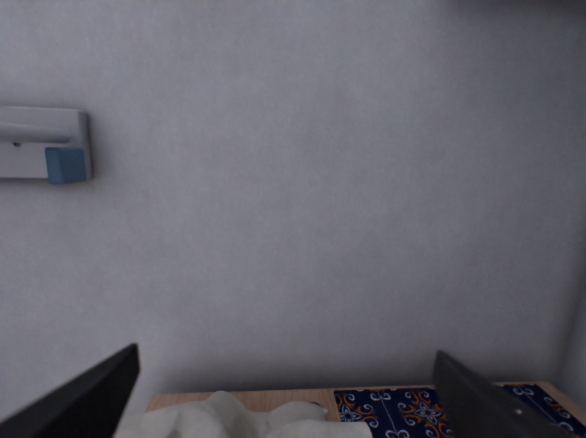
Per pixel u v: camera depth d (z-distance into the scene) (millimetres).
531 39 385
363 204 413
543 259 456
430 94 389
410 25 369
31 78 347
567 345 494
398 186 412
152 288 413
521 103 401
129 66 353
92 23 340
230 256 413
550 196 434
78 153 340
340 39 366
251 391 432
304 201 405
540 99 402
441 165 410
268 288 428
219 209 398
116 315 417
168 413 299
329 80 375
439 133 401
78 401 66
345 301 443
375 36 368
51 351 421
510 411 66
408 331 463
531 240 447
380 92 383
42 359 422
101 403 73
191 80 362
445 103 393
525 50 387
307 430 293
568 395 492
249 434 351
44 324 411
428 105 392
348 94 380
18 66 343
